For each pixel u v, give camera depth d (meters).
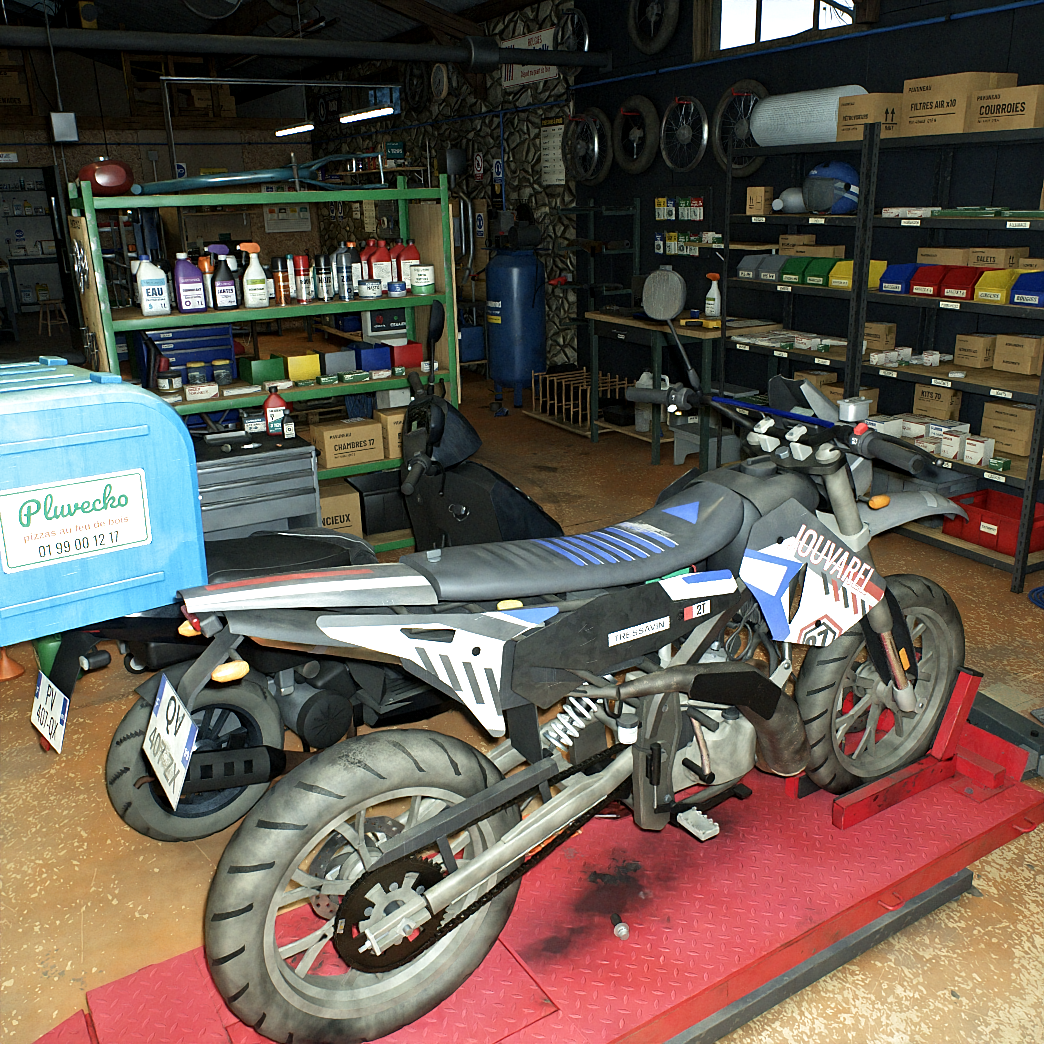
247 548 2.610
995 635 3.887
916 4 4.777
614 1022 1.890
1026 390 4.110
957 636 2.539
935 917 2.417
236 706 2.655
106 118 11.524
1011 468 4.307
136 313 4.103
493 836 1.863
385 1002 1.828
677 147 6.380
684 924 2.134
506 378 8.065
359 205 11.667
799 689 2.344
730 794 2.054
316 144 12.601
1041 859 2.611
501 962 2.044
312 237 13.064
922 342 5.062
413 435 2.884
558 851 2.380
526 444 6.972
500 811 1.810
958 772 2.651
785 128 5.063
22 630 2.031
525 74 7.959
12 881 2.636
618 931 2.086
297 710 2.764
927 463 4.564
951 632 2.530
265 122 12.377
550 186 7.935
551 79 7.652
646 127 6.571
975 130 4.145
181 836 2.614
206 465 3.619
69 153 11.462
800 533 1.947
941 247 4.704
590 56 6.893
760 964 2.045
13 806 2.963
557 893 2.239
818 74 5.372
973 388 4.282
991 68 4.501
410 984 1.862
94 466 2.055
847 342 4.850
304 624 1.556
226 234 12.367
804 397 2.079
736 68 5.902
